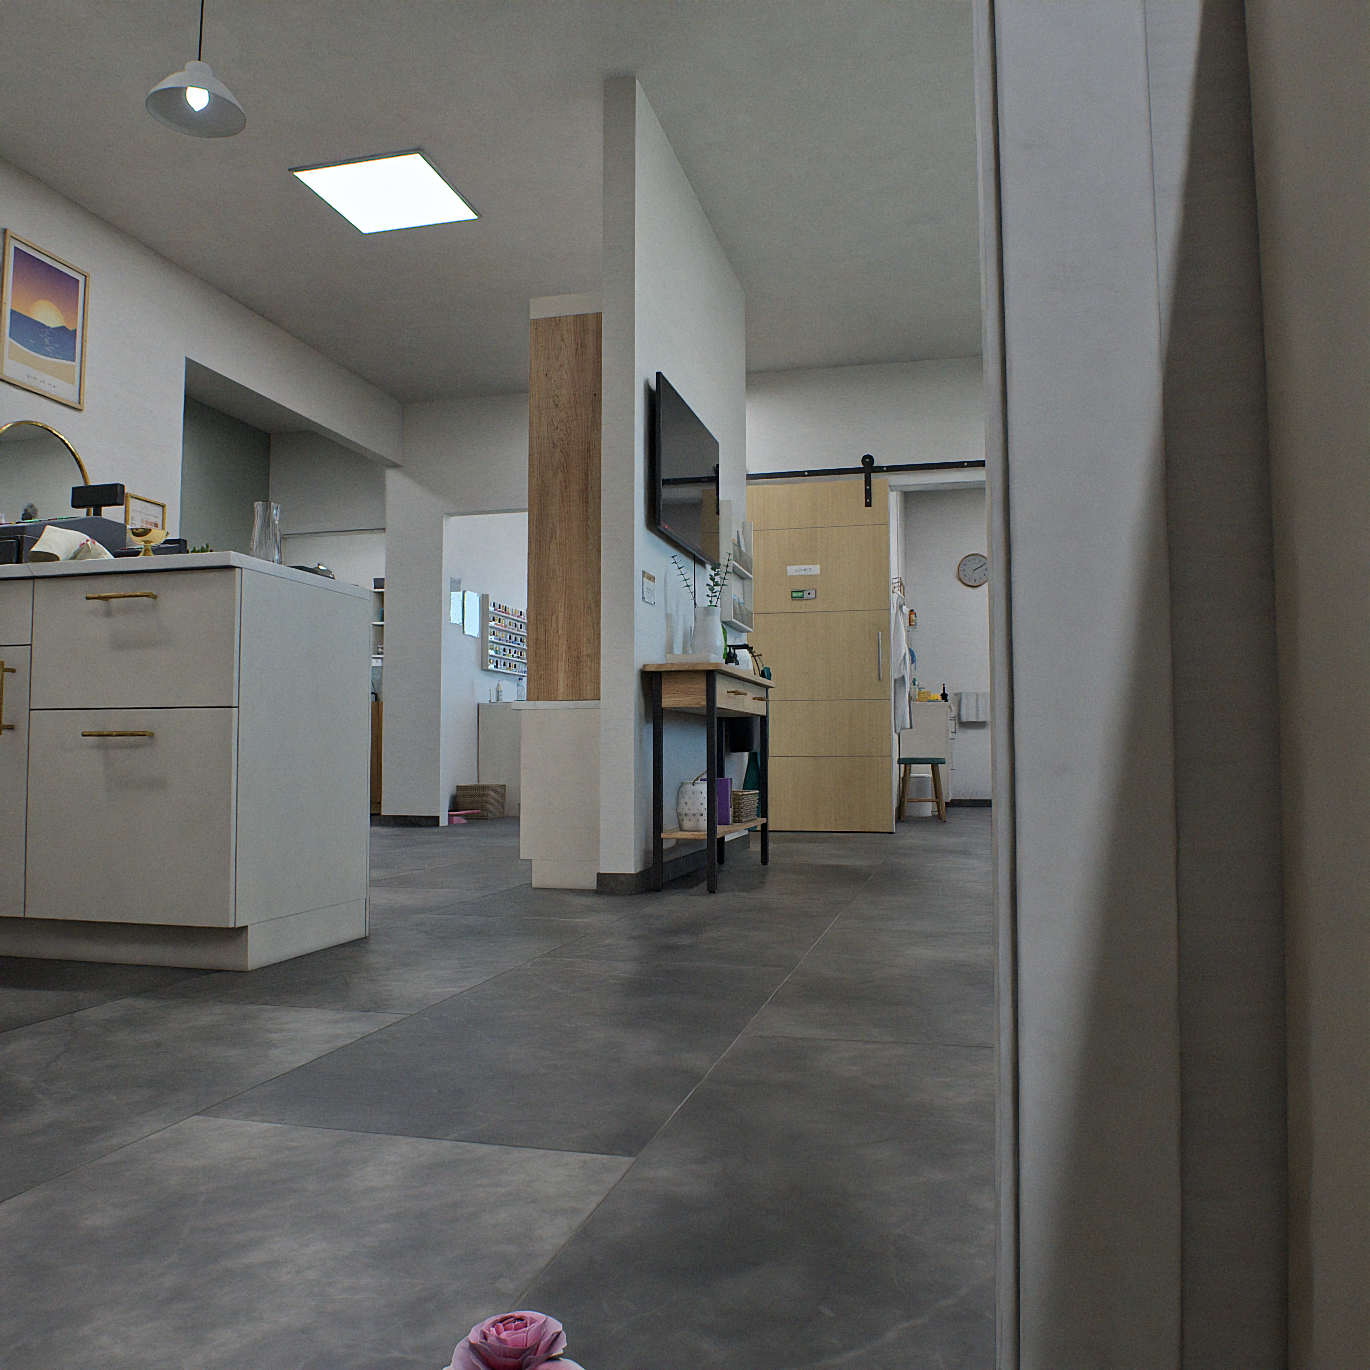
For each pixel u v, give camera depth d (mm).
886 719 6787
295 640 2620
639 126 4019
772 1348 872
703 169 4641
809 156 4537
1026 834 481
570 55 3861
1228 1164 467
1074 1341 464
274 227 5119
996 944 533
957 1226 1101
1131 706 474
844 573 6897
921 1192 1190
